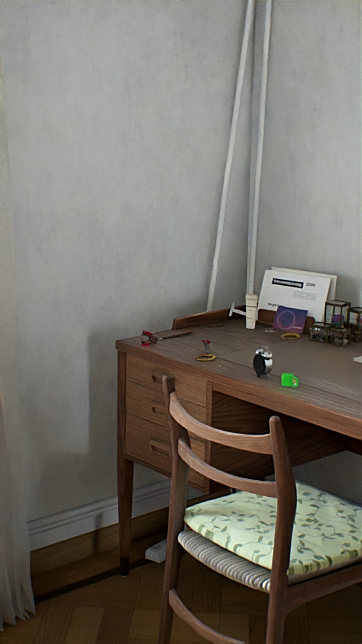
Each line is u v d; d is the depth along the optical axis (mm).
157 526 3848
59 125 3303
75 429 3556
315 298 3509
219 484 3172
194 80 3609
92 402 3581
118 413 3408
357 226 3531
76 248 3427
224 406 3126
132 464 3446
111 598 3396
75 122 3338
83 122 3357
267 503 2859
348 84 3478
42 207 3318
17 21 3147
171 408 2706
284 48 3653
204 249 3775
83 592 3429
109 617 3283
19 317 3337
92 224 3450
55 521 3538
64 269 3412
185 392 3167
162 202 3616
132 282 3597
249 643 3155
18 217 3270
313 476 3827
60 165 3332
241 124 3779
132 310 3619
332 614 3325
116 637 3173
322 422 2792
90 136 3383
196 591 3449
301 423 3355
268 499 2893
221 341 3376
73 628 3218
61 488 3564
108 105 3405
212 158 3722
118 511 3487
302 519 2767
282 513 2492
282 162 3730
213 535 2714
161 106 3540
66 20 3251
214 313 3600
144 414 3321
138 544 3765
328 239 3628
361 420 2688
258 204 3788
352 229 3548
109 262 3521
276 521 2504
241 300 3936
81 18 3284
